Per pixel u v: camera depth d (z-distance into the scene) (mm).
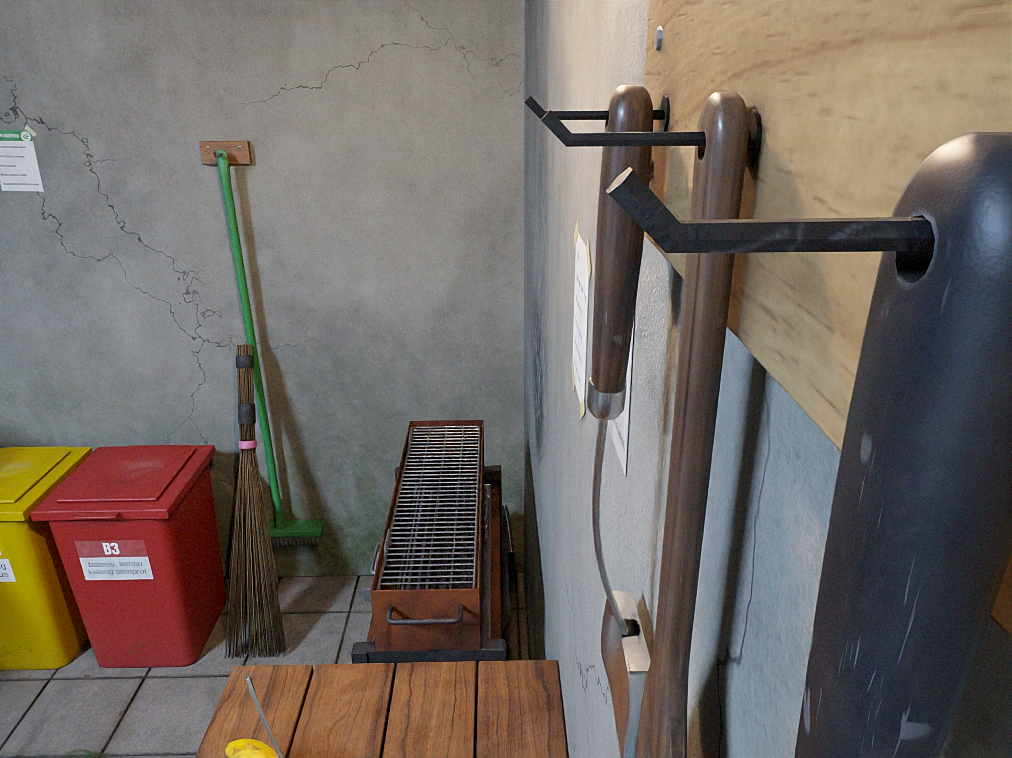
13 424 2197
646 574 408
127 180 1940
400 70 1853
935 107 114
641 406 416
